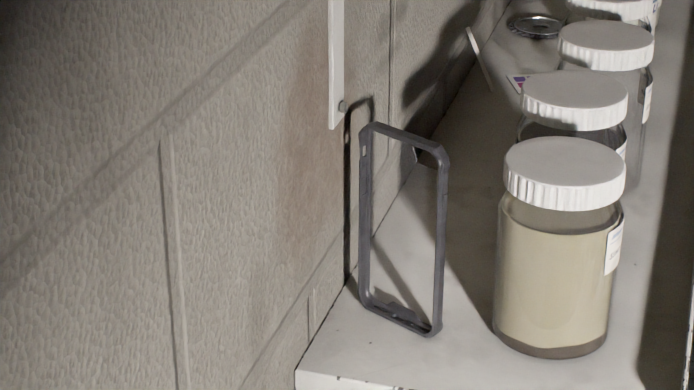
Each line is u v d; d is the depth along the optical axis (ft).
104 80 1.608
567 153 2.608
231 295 2.196
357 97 2.848
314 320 2.748
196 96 1.917
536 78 2.994
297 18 2.346
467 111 3.900
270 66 2.234
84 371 1.665
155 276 1.856
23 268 1.469
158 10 1.739
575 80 2.983
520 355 2.687
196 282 2.023
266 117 2.250
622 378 2.610
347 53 2.717
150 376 1.888
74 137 1.549
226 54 2.016
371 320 2.811
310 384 2.640
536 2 4.893
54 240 1.535
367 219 2.776
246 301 2.280
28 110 1.431
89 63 1.561
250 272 2.280
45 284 1.527
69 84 1.518
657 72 4.213
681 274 2.998
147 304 1.841
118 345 1.760
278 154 2.346
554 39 4.506
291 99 2.377
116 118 1.657
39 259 1.504
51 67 1.470
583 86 2.948
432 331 2.714
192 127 1.918
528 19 4.661
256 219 2.272
